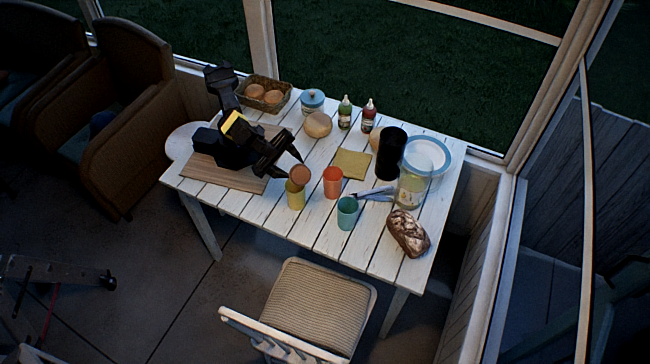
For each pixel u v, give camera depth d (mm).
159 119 2034
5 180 2410
